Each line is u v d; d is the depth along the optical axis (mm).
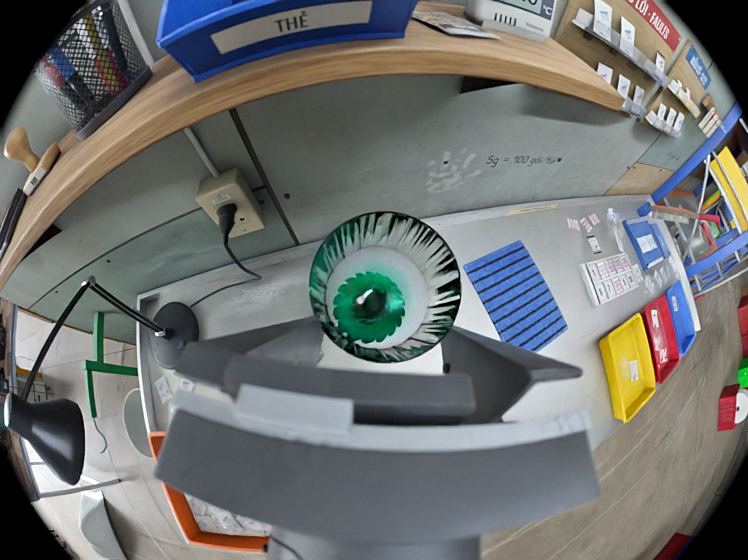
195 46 57
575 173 501
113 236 302
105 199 231
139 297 501
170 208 320
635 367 478
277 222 457
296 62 84
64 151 85
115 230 294
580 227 628
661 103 210
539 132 359
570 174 504
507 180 498
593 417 452
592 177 527
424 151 378
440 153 389
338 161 359
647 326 487
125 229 306
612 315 539
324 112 270
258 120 251
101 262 338
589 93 110
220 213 316
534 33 114
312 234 531
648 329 483
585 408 462
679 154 391
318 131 297
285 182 368
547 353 510
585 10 105
